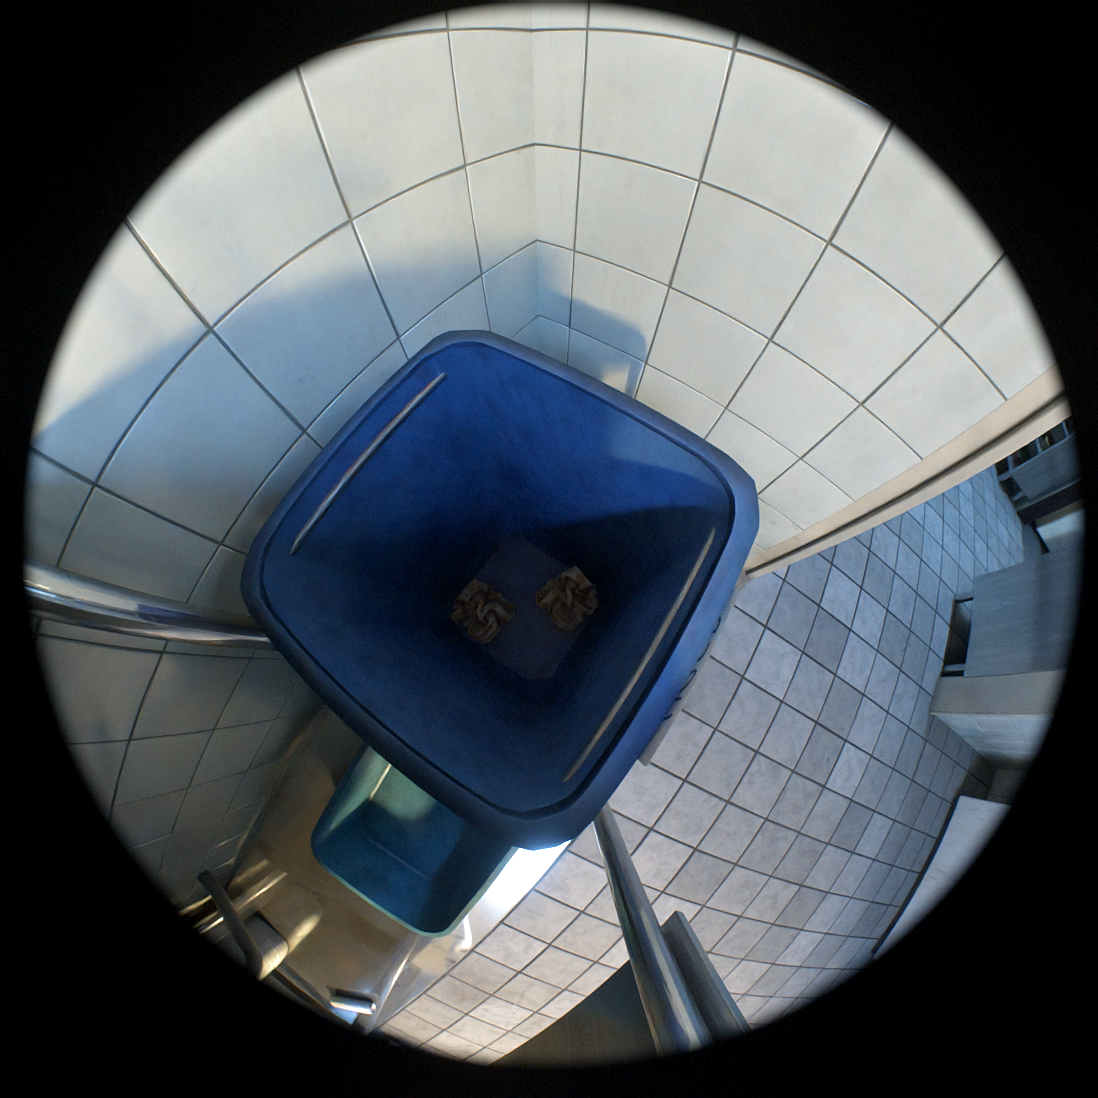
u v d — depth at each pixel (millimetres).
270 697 440
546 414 352
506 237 371
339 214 189
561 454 398
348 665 254
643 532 438
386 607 467
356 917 427
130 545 166
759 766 719
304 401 285
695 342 439
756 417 479
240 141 82
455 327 416
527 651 671
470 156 236
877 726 728
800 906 544
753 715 767
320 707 614
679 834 667
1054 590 380
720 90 140
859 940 435
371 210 210
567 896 610
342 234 205
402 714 242
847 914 497
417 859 496
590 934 564
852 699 764
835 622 842
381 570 444
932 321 193
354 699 215
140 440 147
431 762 205
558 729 346
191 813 296
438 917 387
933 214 116
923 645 802
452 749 240
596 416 313
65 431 84
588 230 369
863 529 478
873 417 334
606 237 366
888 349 256
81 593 100
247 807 460
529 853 515
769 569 783
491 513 708
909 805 615
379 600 450
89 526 123
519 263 430
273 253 167
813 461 465
